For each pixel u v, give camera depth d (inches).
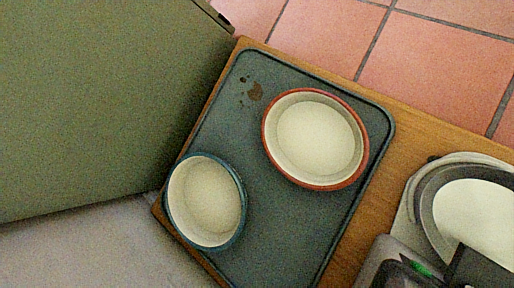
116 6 16.53
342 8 27.59
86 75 16.72
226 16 33.56
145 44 19.55
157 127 24.50
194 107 28.20
